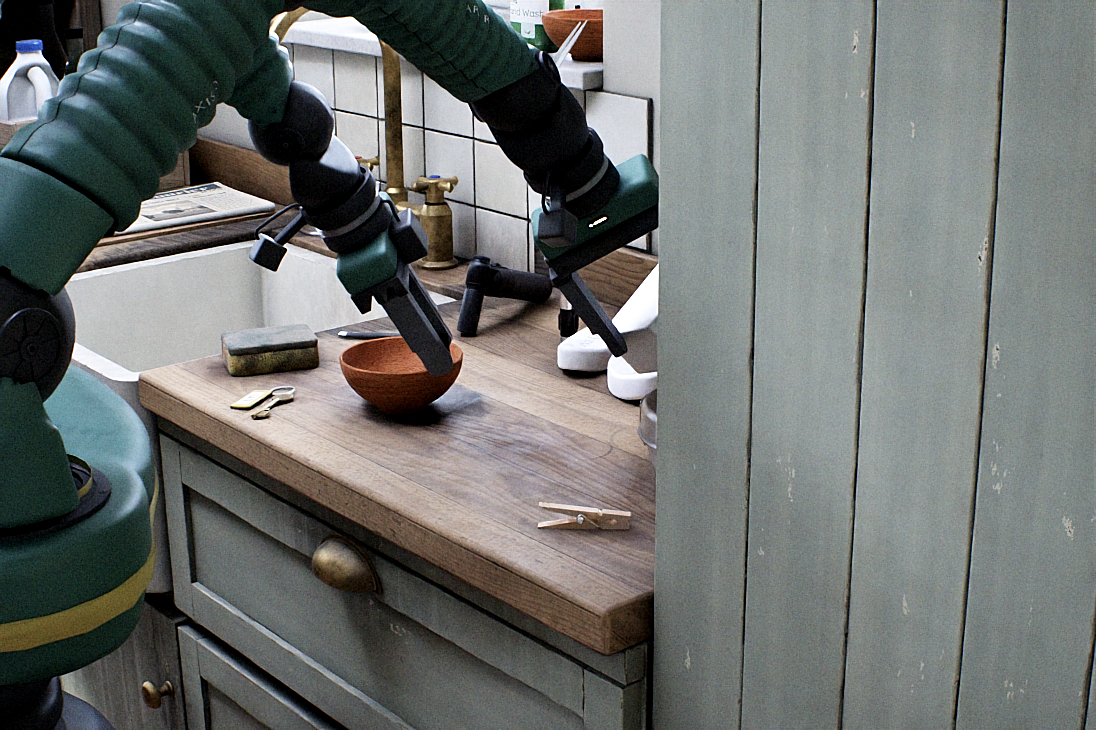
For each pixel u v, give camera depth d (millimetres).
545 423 1618
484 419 1630
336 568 1522
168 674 1932
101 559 972
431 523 1393
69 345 974
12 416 939
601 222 1401
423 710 1517
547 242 1340
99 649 992
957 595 1023
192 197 2537
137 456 1105
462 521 1394
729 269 1119
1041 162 913
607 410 1652
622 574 1293
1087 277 905
